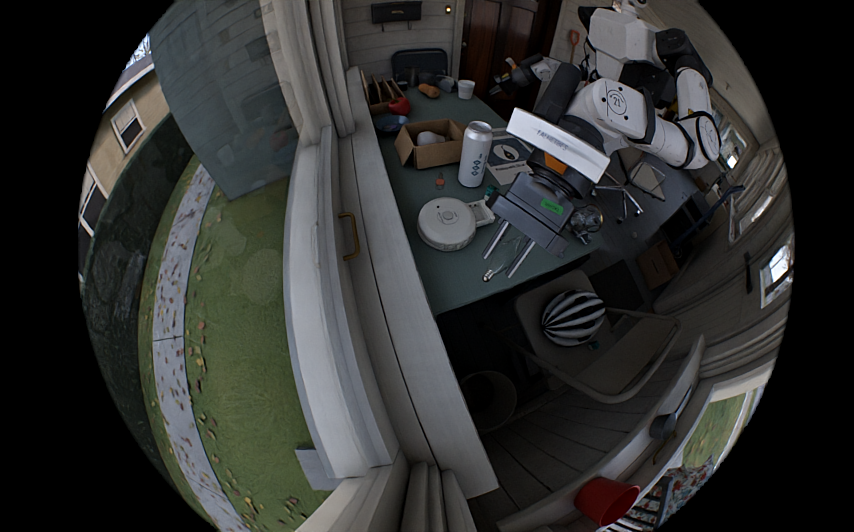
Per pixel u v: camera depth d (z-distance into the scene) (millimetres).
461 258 469
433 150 560
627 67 295
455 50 1232
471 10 1032
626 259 1347
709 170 1960
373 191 458
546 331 654
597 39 325
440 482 172
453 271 454
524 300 740
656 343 365
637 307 1137
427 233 459
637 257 1360
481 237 497
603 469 170
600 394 332
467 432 243
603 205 1619
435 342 313
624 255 1365
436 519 88
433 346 310
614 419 366
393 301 343
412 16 878
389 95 776
